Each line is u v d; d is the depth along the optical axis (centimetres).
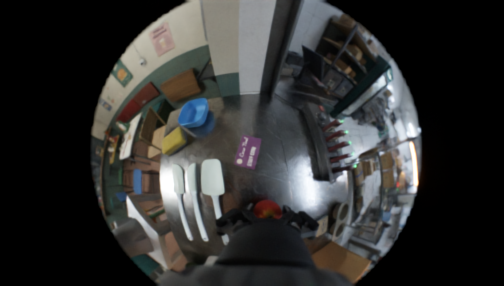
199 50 48.9
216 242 16.3
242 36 9.3
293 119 32.9
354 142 155.1
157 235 11.6
